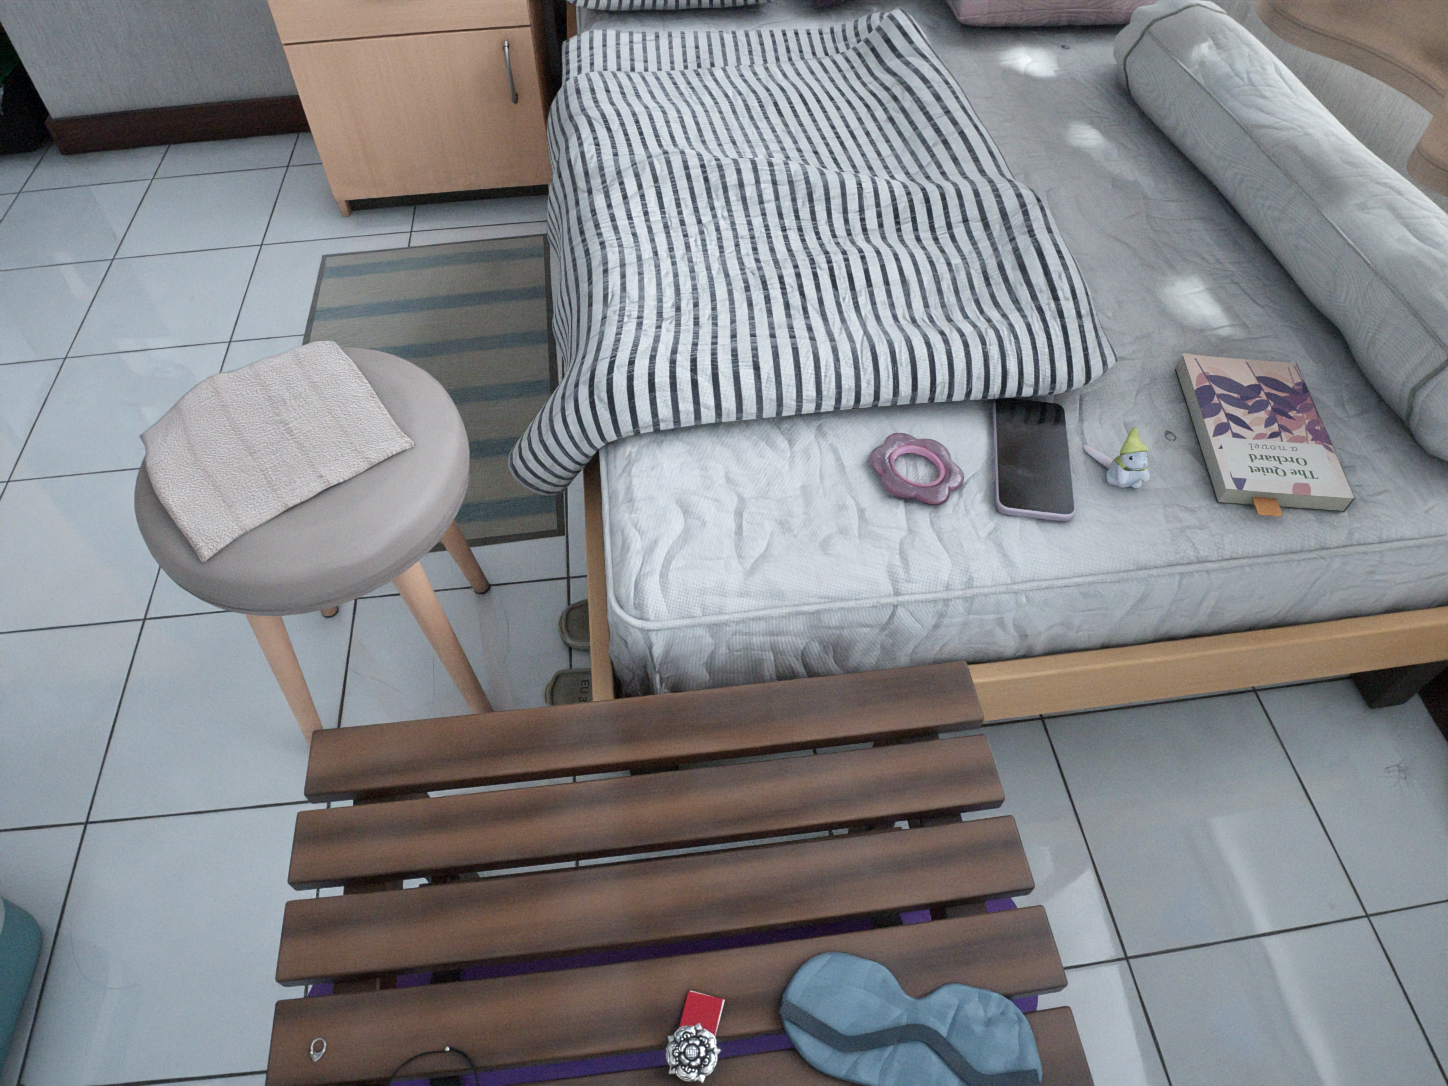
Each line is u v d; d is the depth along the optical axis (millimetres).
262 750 1173
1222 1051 960
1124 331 1075
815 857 714
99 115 2027
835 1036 626
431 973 784
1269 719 1204
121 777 1148
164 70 1986
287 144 2095
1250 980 1004
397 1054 626
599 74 1358
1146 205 1235
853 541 879
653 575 855
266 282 1774
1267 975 1007
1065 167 1296
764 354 951
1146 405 998
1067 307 974
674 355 949
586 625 1274
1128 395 1008
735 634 866
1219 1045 964
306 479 880
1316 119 1135
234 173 2020
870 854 715
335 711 1209
